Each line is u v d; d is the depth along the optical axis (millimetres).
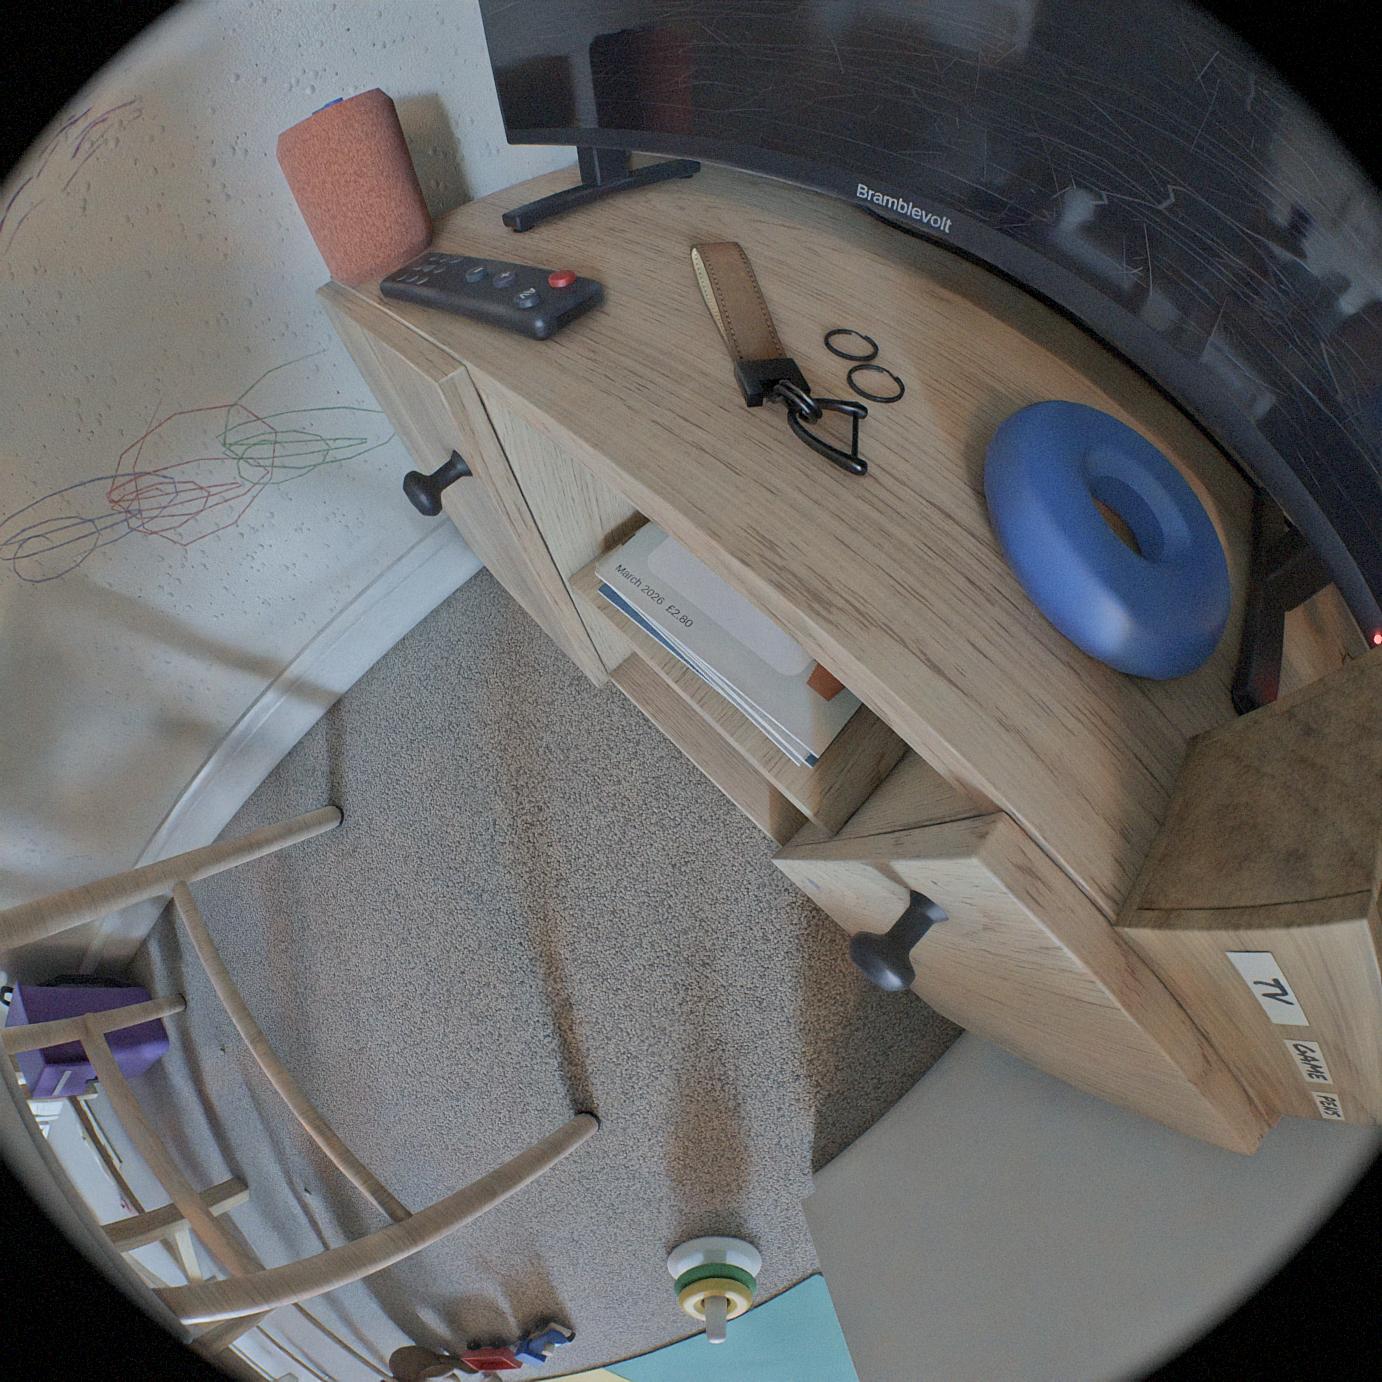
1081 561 120
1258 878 63
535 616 600
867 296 213
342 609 591
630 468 167
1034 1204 177
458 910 567
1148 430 184
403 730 653
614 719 654
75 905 177
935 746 136
